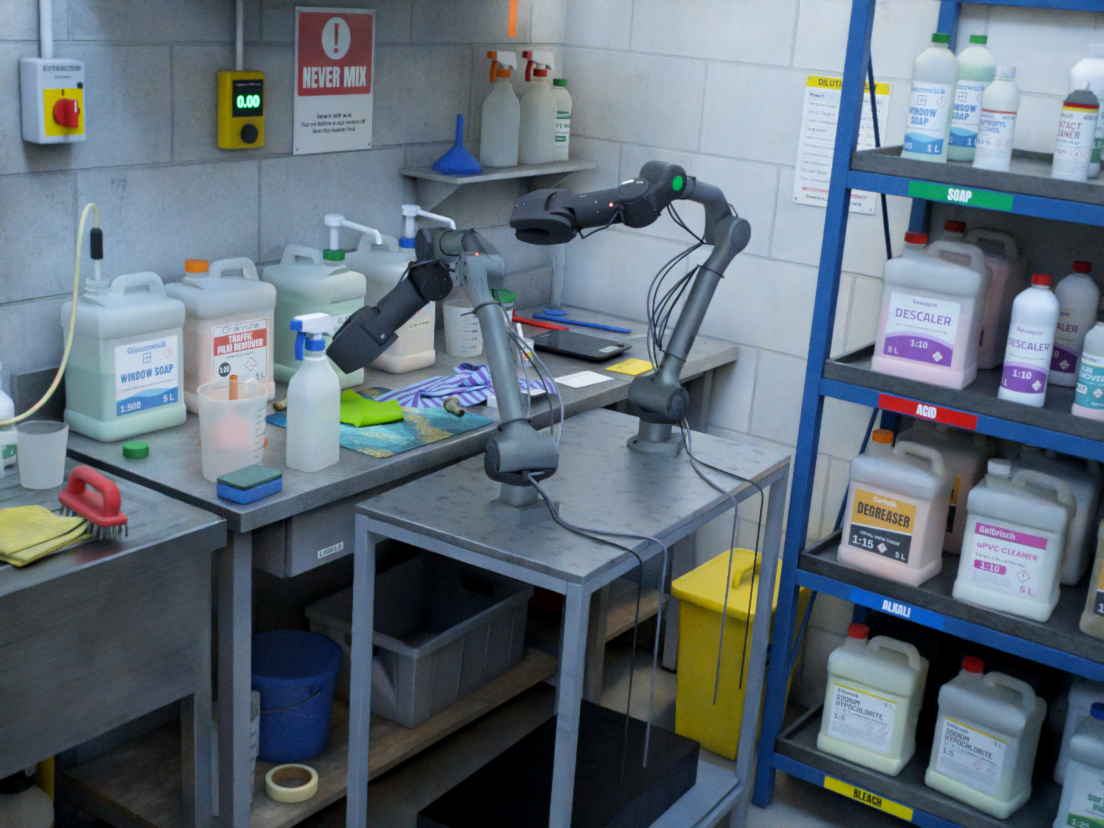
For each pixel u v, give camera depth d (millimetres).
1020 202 2599
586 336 3470
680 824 2857
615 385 3137
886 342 2868
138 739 2930
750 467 2746
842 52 3261
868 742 3082
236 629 2398
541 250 3823
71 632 2057
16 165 2485
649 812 2822
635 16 3556
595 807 2711
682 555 3710
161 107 2707
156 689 2219
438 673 3070
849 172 2780
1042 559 2784
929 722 3261
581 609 2213
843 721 3103
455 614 3449
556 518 2418
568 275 3836
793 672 3676
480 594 3395
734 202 3500
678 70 3516
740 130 3451
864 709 3070
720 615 3300
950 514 3118
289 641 2960
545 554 2265
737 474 2701
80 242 2412
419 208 3051
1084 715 3023
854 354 2989
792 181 3399
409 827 3046
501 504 2406
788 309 3474
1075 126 2573
